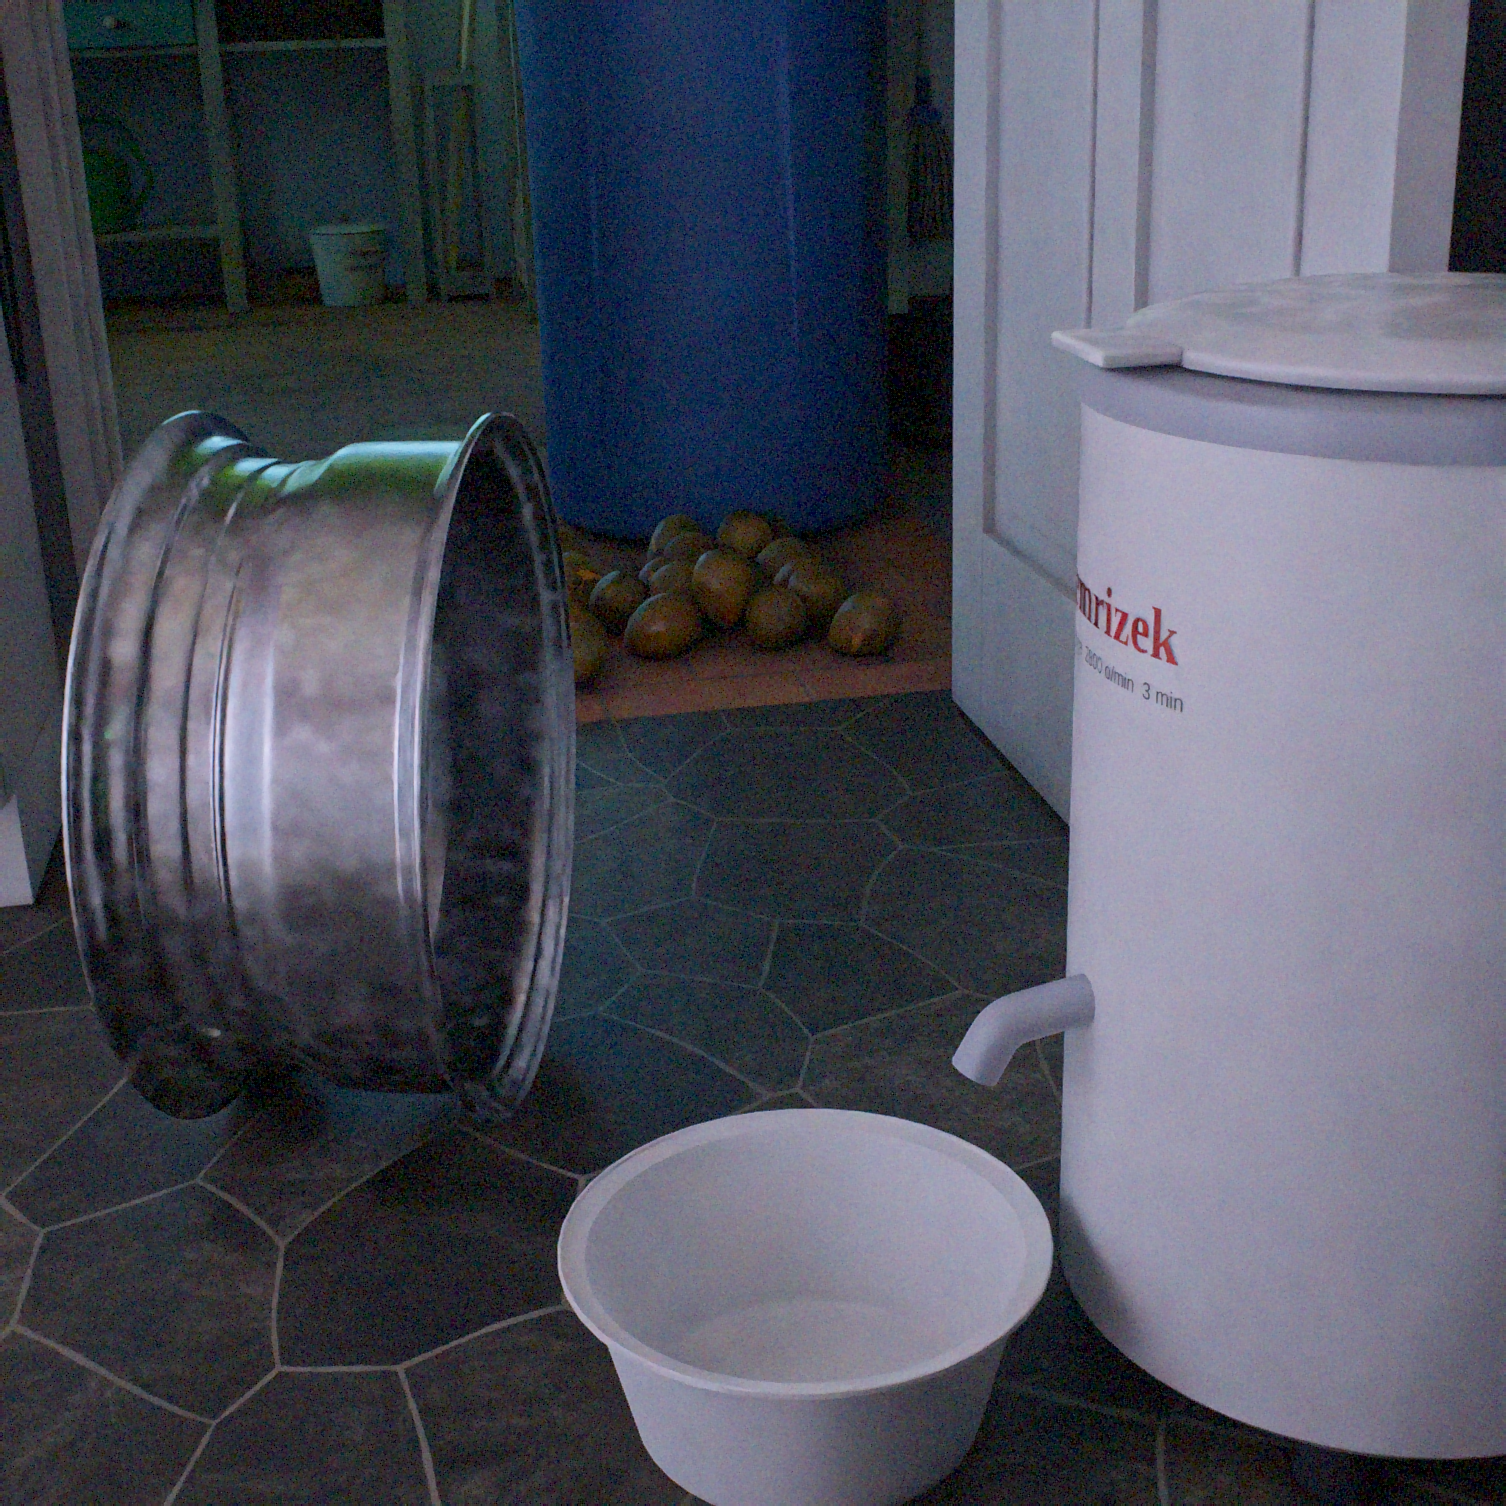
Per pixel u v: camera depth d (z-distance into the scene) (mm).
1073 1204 1090
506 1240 1247
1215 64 1384
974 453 2014
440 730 1572
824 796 1943
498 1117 1331
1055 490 1800
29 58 1795
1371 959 889
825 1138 1162
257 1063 1295
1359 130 1182
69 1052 1495
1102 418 934
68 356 1887
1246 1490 1016
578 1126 1374
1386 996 892
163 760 1163
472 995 1486
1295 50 1265
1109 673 958
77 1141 1374
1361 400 828
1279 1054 925
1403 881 872
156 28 5193
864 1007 1527
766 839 1845
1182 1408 1078
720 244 2706
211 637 1179
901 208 3380
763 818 1894
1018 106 1800
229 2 5600
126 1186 1318
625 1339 978
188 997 1216
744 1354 1130
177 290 5878
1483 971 879
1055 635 1820
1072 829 1047
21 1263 1237
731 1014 1523
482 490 1437
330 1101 1416
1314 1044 914
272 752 1146
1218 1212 972
